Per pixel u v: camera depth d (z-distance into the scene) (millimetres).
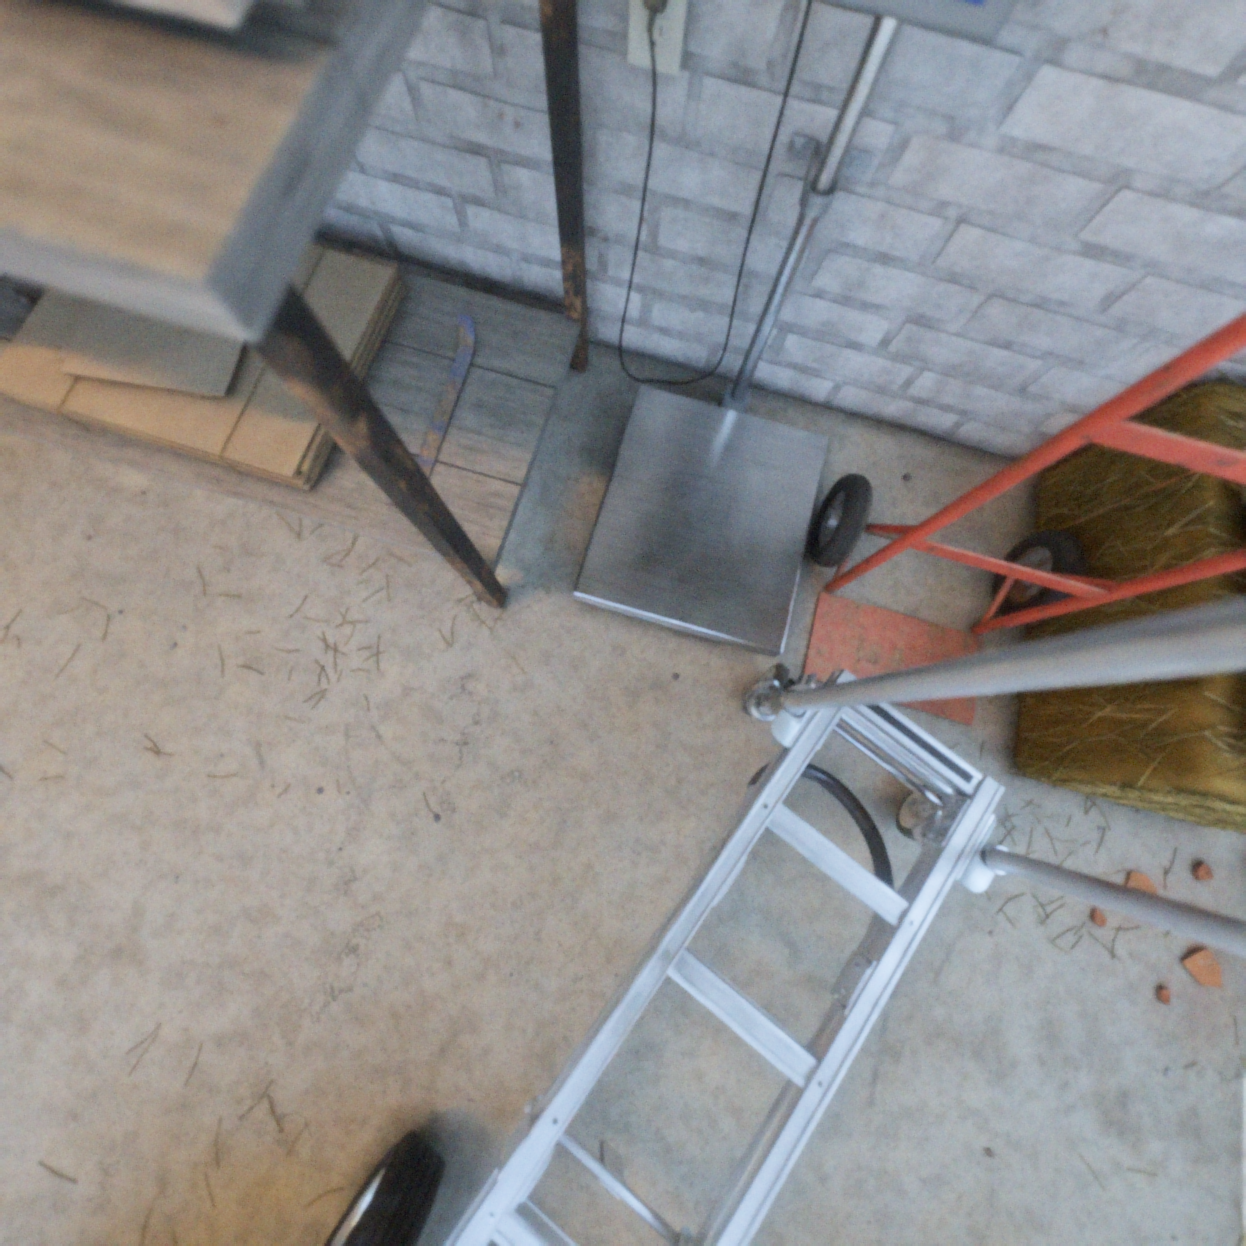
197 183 247
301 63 266
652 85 654
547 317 1057
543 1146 659
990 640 1119
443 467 976
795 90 686
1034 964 984
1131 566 901
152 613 1051
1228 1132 938
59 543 1073
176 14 269
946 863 756
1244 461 507
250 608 1062
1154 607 841
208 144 252
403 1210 713
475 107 811
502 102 796
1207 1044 967
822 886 997
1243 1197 917
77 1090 875
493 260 1085
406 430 989
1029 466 589
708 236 906
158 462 953
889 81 649
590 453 1171
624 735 1041
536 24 695
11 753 983
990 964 980
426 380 1013
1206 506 807
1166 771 764
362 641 1058
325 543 1099
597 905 972
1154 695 809
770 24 629
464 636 1069
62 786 975
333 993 922
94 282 260
